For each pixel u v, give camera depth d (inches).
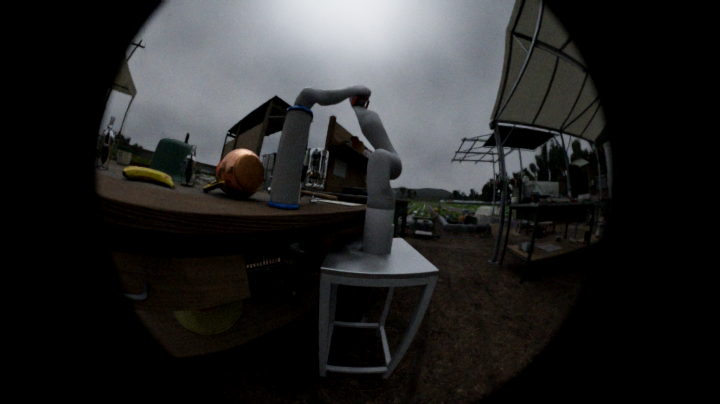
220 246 5.88
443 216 184.74
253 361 7.15
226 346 4.98
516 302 14.97
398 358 9.20
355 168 66.43
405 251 17.26
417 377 7.07
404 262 13.76
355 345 17.79
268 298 19.65
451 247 86.48
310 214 11.42
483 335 11.25
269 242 9.20
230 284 5.99
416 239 112.75
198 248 4.56
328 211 14.26
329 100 20.43
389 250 16.62
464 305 26.07
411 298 36.02
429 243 100.19
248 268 26.49
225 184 9.57
